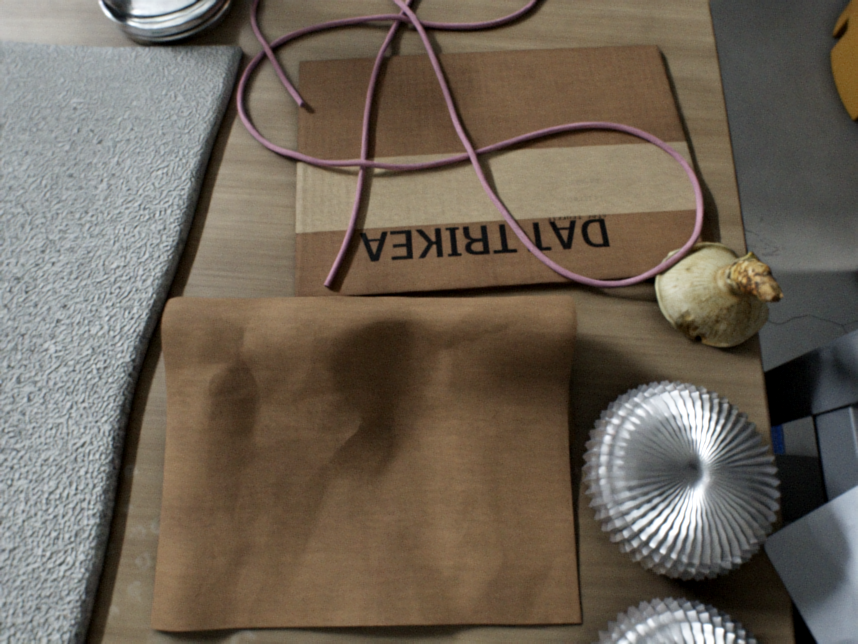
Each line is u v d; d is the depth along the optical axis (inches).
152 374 11.08
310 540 9.94
